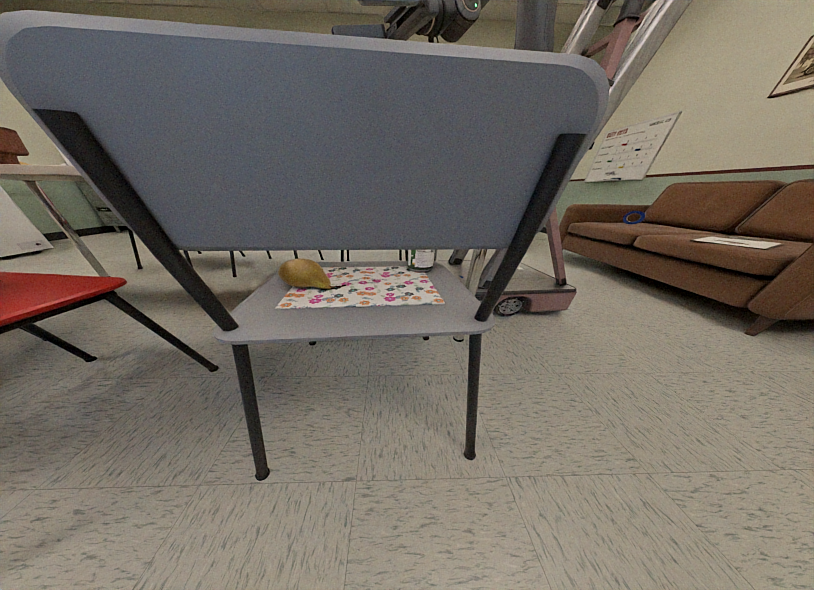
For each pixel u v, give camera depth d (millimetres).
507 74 170
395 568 367
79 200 2686
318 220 236
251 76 159
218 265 1783
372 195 223
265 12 2273
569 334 987
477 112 184
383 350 868
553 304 1081
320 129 184
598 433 580
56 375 727
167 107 167
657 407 654
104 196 195
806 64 1302
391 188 220
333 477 482
